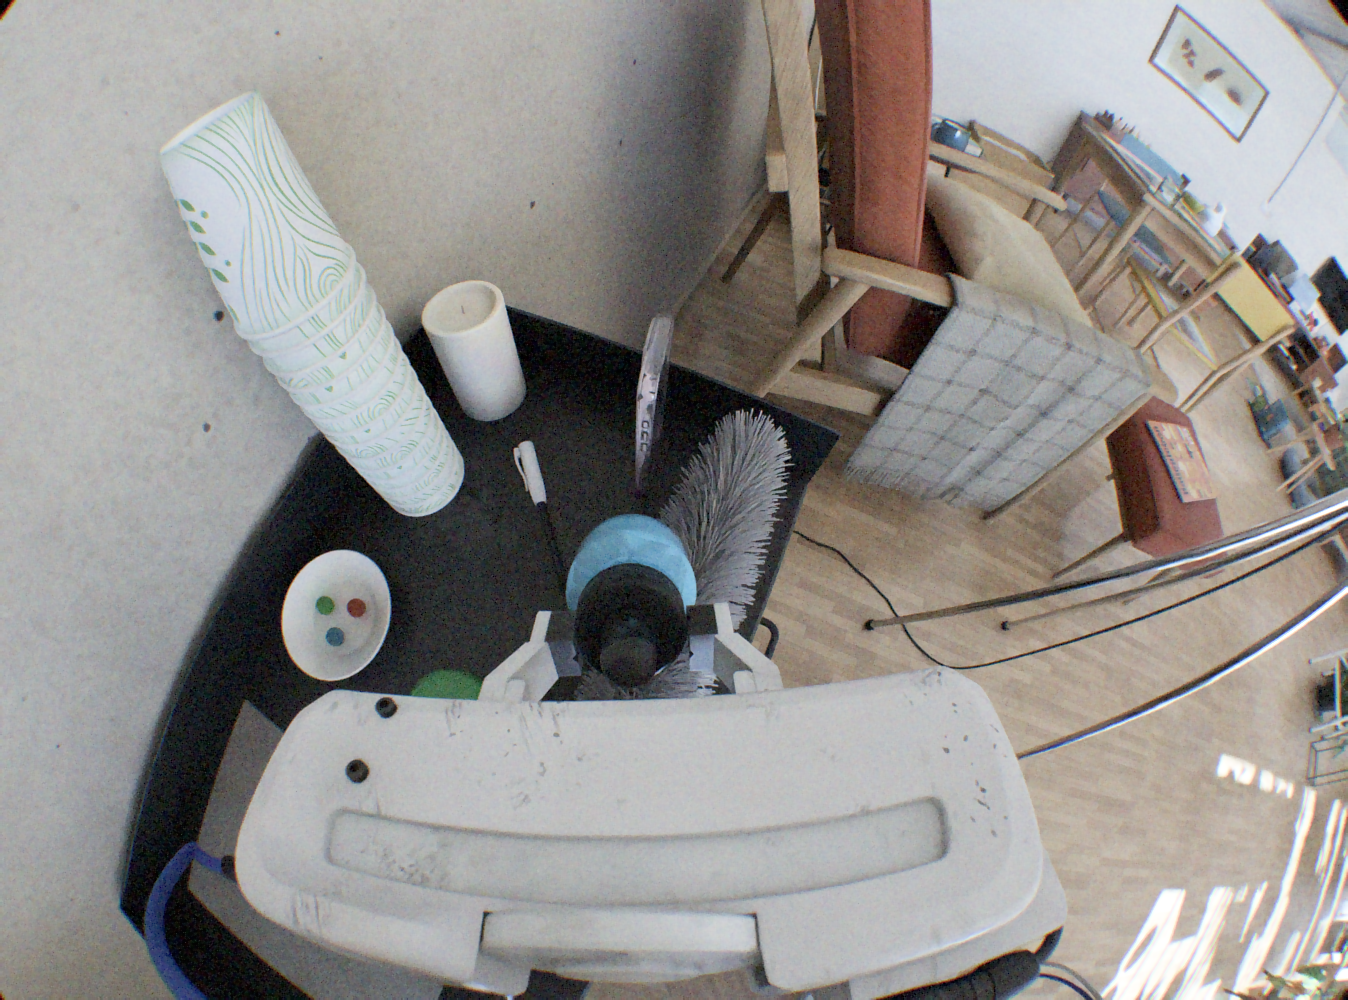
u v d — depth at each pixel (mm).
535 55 327
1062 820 730
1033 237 751
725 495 323
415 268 361
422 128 277
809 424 372
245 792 257
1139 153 1105
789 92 385
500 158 380
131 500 179
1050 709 847
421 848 81
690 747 103
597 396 448
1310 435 1093
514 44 296
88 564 150
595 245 659
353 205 264
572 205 545
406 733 105
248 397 253
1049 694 862
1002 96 1827
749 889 75
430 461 341
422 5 194
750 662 135
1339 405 1852
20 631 95
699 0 491
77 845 106
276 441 294
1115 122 1374
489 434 422
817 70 1217
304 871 65
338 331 206
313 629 322
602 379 438
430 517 382
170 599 225
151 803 189
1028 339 530
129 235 118
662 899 74
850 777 93
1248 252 1819
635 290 902
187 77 94
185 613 241
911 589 953
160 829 195
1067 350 518
